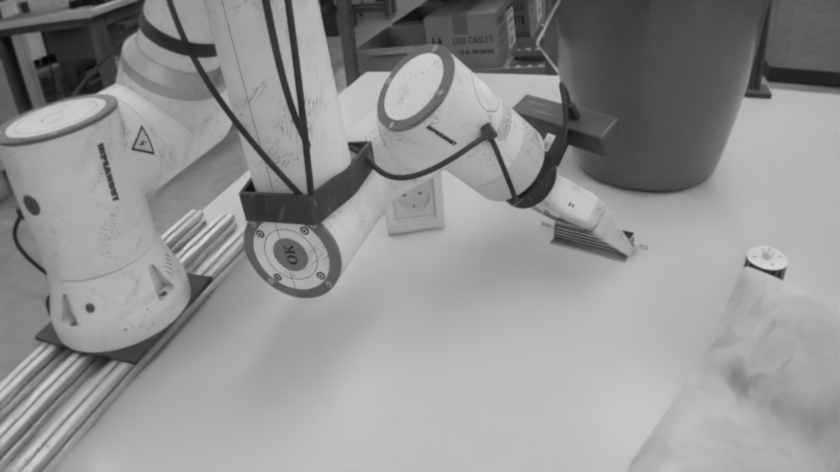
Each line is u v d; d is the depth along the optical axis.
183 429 0.506
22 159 0.472
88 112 0.510
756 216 0.731
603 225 0.590
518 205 0.594
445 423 0.496
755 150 0.895
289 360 0.575
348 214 0.463
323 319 0.625
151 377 0.564
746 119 1.004
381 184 0.518
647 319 0.585
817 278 0.613
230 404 0.529
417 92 0.484
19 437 0.488
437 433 0.488
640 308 0.600
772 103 1.066
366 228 0.490
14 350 1.850
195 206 2.638
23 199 0.497
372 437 0.489
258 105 0.404
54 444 0.468
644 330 0.572
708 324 0.570
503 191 0.553
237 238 0.742
